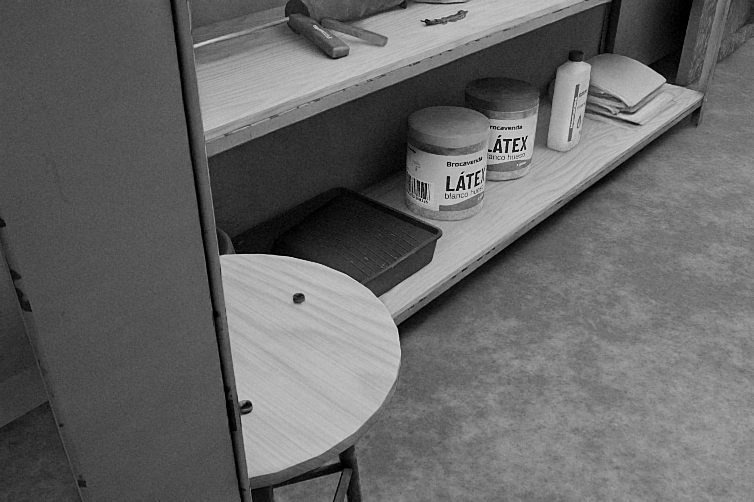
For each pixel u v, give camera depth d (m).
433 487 1.077
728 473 1.097
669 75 2.638
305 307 0.684
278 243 1.414
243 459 0.156
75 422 0.118
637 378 1.277
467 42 1.140
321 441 0.544
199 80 0.955
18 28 0.088
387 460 1.120
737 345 1.353
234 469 0.155
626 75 2.036
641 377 1.279
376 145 1.651
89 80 0.098
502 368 1.299
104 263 0.111
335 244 1.385
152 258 0.118
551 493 1.068
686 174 1.956
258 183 1.414
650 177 1.939
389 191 1.645
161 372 0.128
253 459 0.529
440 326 1.399
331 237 1.403
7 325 1.112
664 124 2.004
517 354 1.331
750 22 3.000
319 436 0.549
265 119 0.877
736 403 1.224
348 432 0.554
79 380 0.115
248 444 0.541
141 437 0.130
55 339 0.109
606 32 2.334
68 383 0.114
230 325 0.660
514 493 1.068
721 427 1.178
